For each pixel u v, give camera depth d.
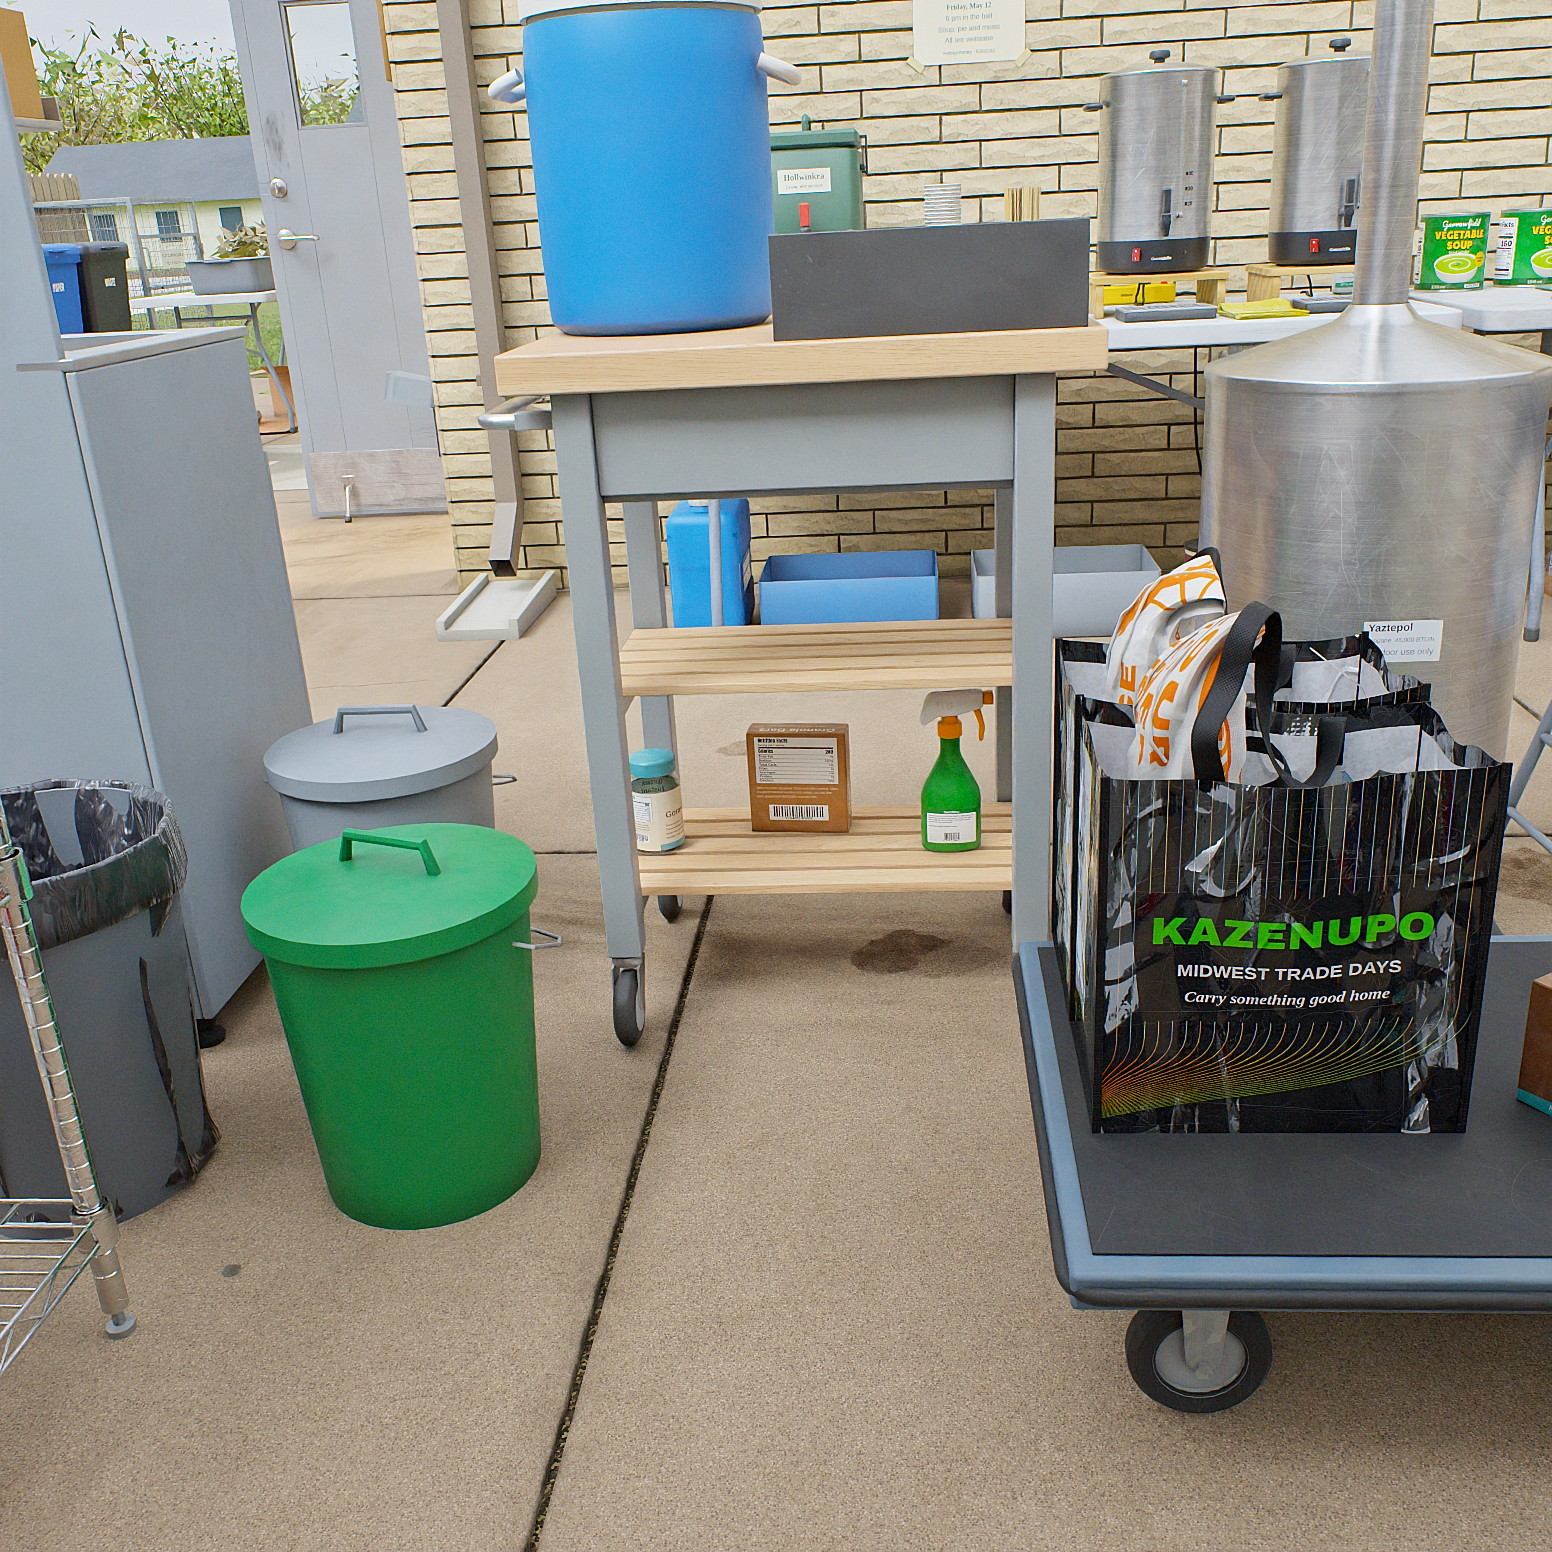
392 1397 1.399
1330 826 1.259
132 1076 1.630
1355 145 3.260
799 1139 1.752
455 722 2.070
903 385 1.670
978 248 1.593
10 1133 1.590
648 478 1.728
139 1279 1.577
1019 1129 1.748
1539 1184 1.281
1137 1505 1.241
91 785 1.768
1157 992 1.327
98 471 1.720
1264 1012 1.326
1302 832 1.263
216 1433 1.369
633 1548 1.227
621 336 1.828
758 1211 1.630
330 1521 1.269
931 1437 1.320
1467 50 3.732
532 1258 1.576
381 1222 1.634
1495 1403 1.323
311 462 5.606
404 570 4.771
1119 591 3.604
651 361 1.645
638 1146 1.766
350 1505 1.283
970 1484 1.270
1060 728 1.638
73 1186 1.430
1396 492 1.715
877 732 3.081
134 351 1.806
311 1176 1.734
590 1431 1.348
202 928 1.945
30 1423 1.392
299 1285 1.555
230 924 2.025
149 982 1.626
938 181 3.930
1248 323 3.187
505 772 2.972
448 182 4.020
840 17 3.809
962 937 2.209
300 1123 1.838
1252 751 1.397
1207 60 3.782
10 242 1.631
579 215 1.776
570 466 1.717
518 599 4.149
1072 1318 1.451
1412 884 1.272
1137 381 3.608
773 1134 1.764
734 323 1.844
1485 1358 1.374
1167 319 3.285
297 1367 1.443
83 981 1.558
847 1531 1.232
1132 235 3.373
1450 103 3.776
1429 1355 1.381
